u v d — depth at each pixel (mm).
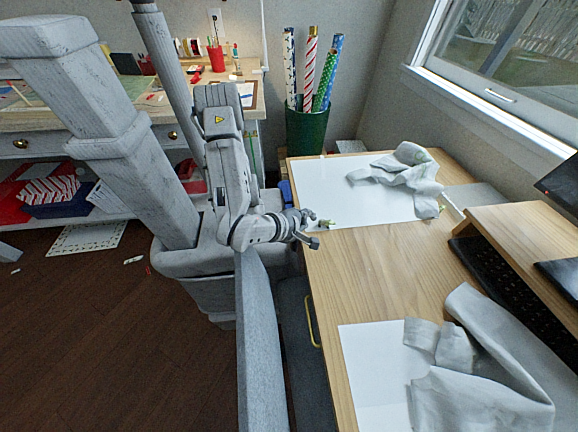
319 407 546
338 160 801
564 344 392
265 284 471
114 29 1058
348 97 1490
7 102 755
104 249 1353
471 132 772
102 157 341
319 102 1118
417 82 998
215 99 305
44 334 1032
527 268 411
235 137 305
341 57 1290
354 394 354
